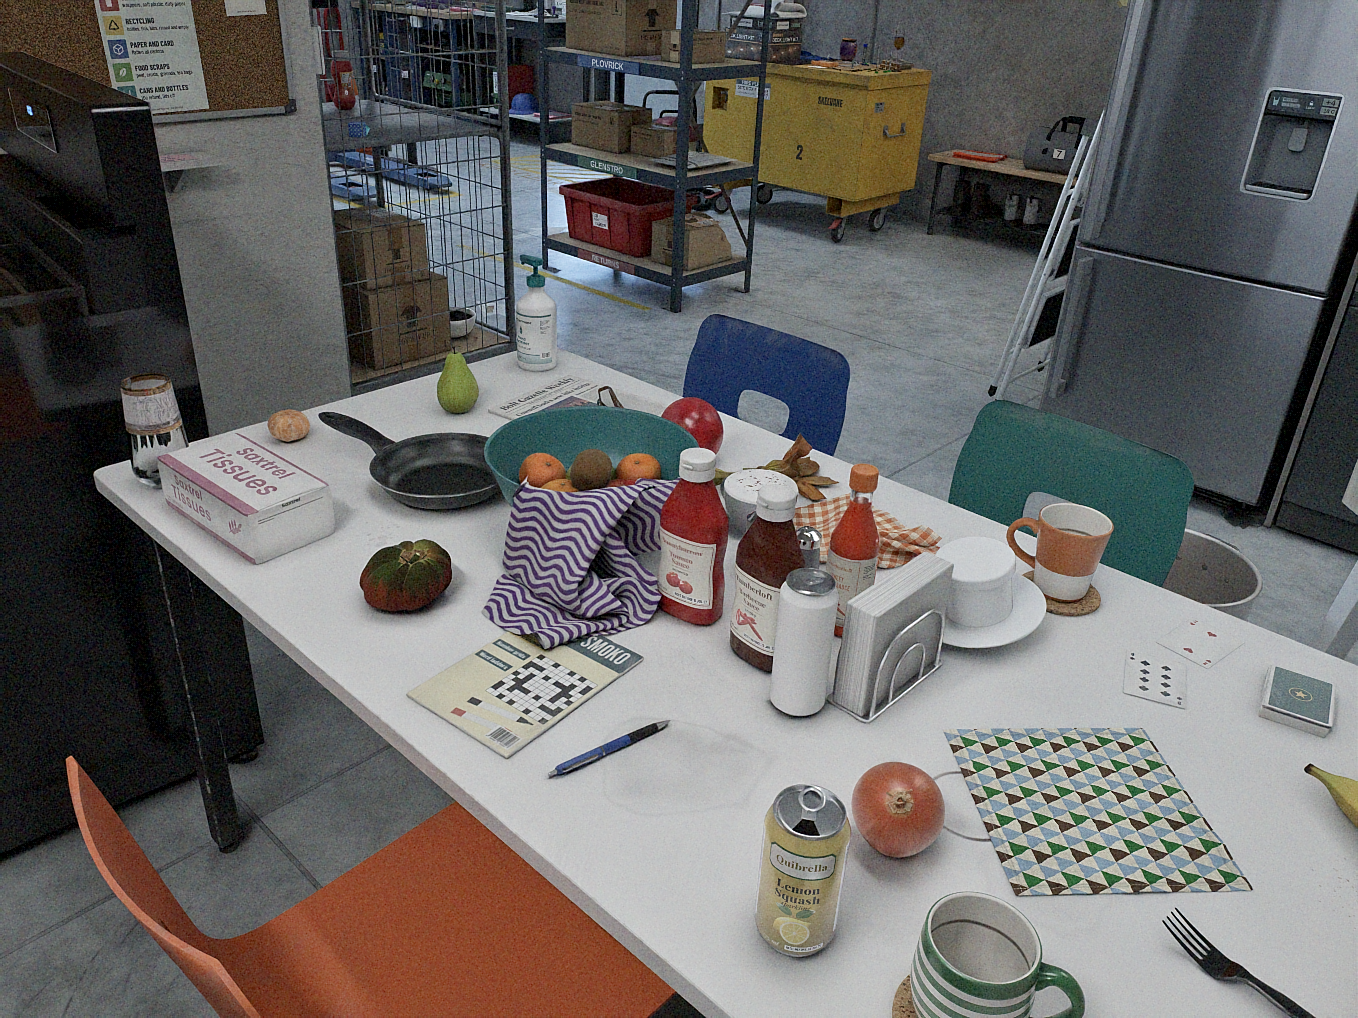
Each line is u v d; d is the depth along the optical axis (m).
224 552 1.325
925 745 1.054
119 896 0.782
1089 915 0.874
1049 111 5.704
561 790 0.978
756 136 4.598
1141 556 1.592
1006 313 4.805
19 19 2.181
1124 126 2.942
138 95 2.392
